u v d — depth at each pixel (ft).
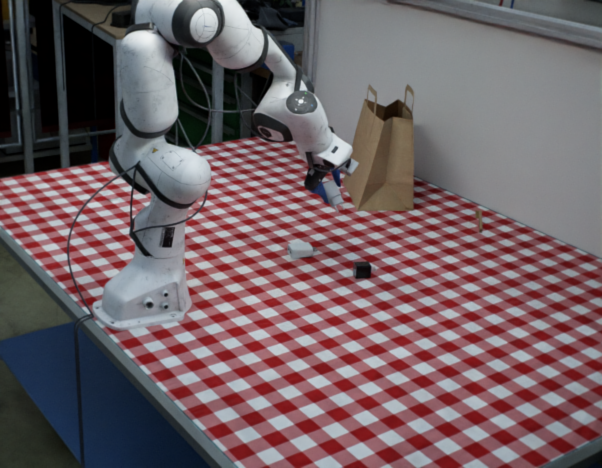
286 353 6.228
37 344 9.674
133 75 5.883
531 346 6.463
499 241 8.191
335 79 10.562
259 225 8.293
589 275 7.606
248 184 9.276
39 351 9.545
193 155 6.172
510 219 8.697
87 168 9.511
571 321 6.837
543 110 8.157
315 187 7.196
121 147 6.294
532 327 6.724
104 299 6.583
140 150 6.256
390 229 8.340
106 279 7.150
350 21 10.142
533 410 5.718
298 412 5.587
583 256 7.963
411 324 6.686
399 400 5.757
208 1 5.814
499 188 8.771
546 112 8.133
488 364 6.209
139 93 5.931
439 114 9.258
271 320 6.650
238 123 13.773
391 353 6.289
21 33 15.265
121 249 7.681
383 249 7.916
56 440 9.383
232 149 10.309
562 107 7.979
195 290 7.041
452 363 6.201
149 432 8.327
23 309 11.928
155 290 6.495
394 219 8.569
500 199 8.787
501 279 7.460
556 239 8.291
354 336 6.486
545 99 8.115
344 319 6.713
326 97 10.770
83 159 17.545
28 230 7.964
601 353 6.414
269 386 5.841
